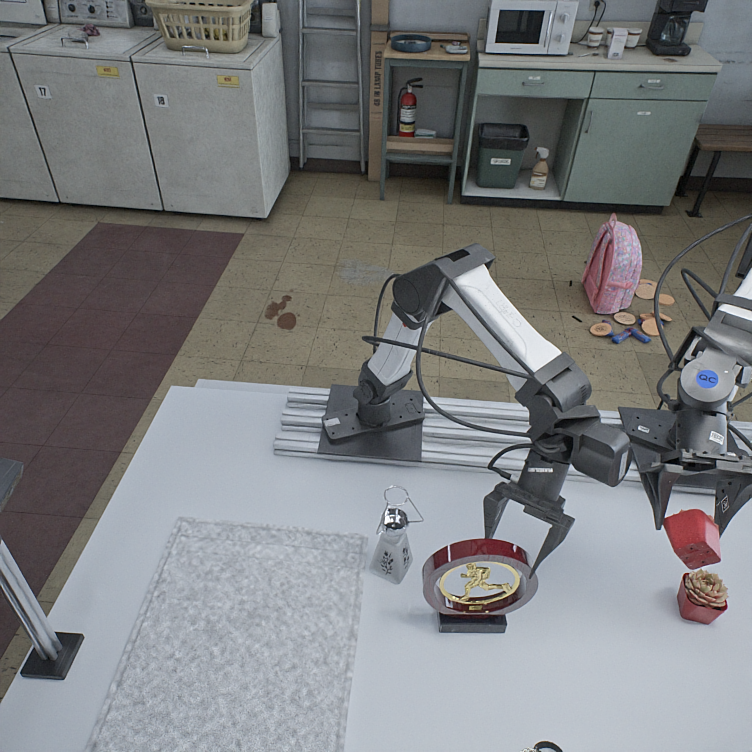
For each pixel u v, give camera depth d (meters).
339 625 0.934
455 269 0.832
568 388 0.803
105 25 3.895
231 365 2.832
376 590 0.983
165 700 0.853
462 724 0.839
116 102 3.571
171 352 2.900
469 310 0.856
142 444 1.218
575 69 3.577
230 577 0.993
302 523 1.078
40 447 2.430
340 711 0.844
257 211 3.888
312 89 4.248
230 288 3.339
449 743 0.821
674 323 3.145
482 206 4.181
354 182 4.459
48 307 3.166
